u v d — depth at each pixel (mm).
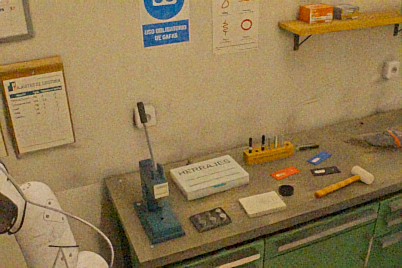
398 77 2354
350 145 2090
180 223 1632
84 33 1643
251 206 1675
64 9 1578
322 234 1719
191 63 1861
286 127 2200
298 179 1857
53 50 1626
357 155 2009
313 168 1927
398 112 2389
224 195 1776
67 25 1607
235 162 1910
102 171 1918
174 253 1497
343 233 1828
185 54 1833
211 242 1540
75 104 1746
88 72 1712
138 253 1497
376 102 2368
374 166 1922
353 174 1844
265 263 1717
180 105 1925
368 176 1782
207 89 1942
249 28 1890
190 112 1959
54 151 1796
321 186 1807
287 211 1672
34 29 1568
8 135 1695
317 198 1736
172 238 1552
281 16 1925
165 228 1540
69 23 1606
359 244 1907
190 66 1865
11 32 1535
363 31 2130
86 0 1594
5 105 1642
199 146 2053
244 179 1821
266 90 2061
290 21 1931
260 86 2039
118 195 1796
